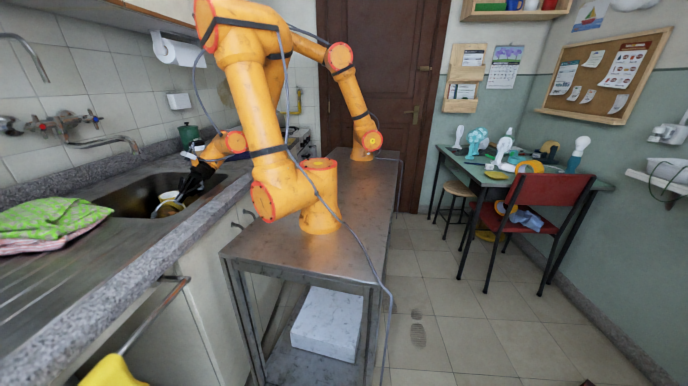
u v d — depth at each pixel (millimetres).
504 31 1755
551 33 1711
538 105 1814
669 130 999
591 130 1395
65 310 390
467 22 1747
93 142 755
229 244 695
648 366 1089
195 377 811
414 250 1920
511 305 1450
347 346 976
